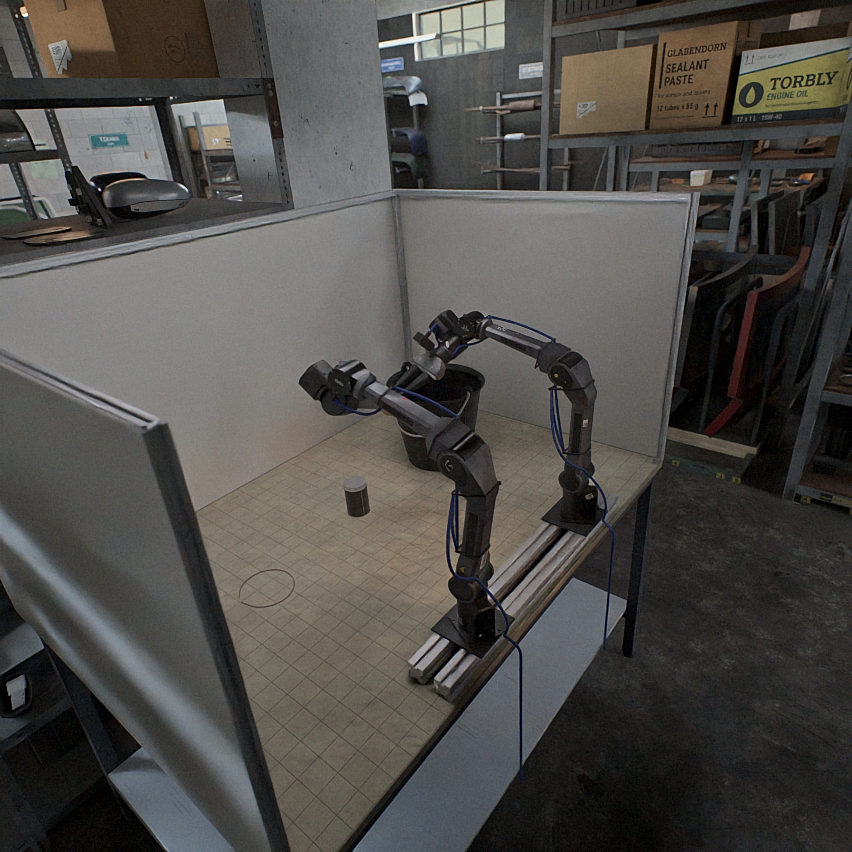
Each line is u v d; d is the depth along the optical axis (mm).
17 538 1095
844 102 2877
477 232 1976
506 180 9132
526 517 1664
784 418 3339
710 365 3321
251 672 1262
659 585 2558
